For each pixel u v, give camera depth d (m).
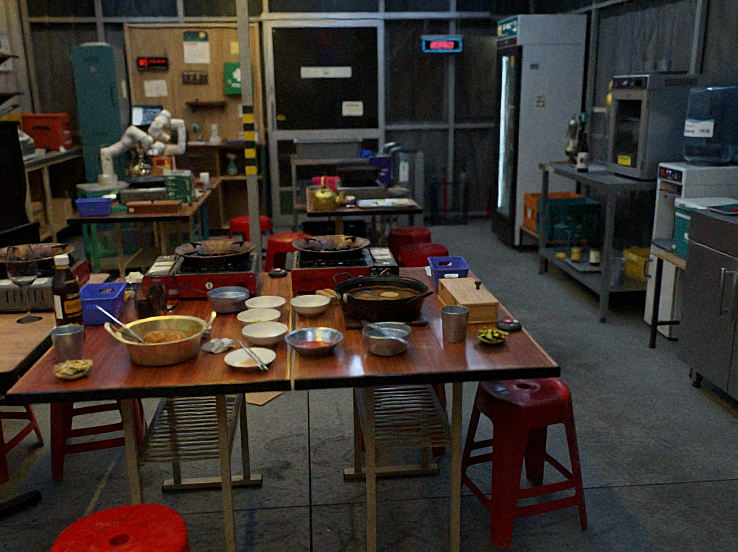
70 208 6.658
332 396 3.377
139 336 1.903
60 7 6.961
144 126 7.041
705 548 2.244
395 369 1.750
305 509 2.476
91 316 2.096
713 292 3.100
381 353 1.818
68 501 2.549
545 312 4.578
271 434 3.015
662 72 4.141
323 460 2.799
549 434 2.981
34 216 5.837
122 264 4.210
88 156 6.825
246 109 4.125
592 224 5.631
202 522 2.412
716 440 2.915
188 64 7.102
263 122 7.312
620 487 2.585
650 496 2.527
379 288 2.271
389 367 1.763
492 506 2.265
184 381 1.697
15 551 2.279
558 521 2.389
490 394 2.274
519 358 1.809
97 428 2.690
